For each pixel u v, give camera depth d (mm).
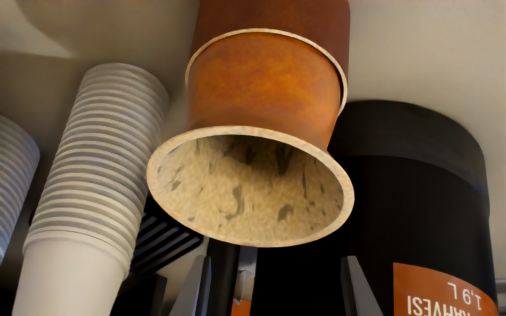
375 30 404
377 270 377
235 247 395
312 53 339
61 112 502
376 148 426
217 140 379
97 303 368
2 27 439
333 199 332
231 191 366
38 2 418
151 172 326
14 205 505
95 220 385
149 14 415
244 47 332
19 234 664
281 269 408
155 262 640
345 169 423
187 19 415
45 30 437
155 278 693
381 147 425
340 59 351
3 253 502
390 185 410
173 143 305
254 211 365
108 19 423
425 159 424
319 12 352
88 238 374
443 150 433
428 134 436
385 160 421
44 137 530
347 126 441
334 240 395
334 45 349
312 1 353
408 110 444
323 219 343
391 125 435
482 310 385
